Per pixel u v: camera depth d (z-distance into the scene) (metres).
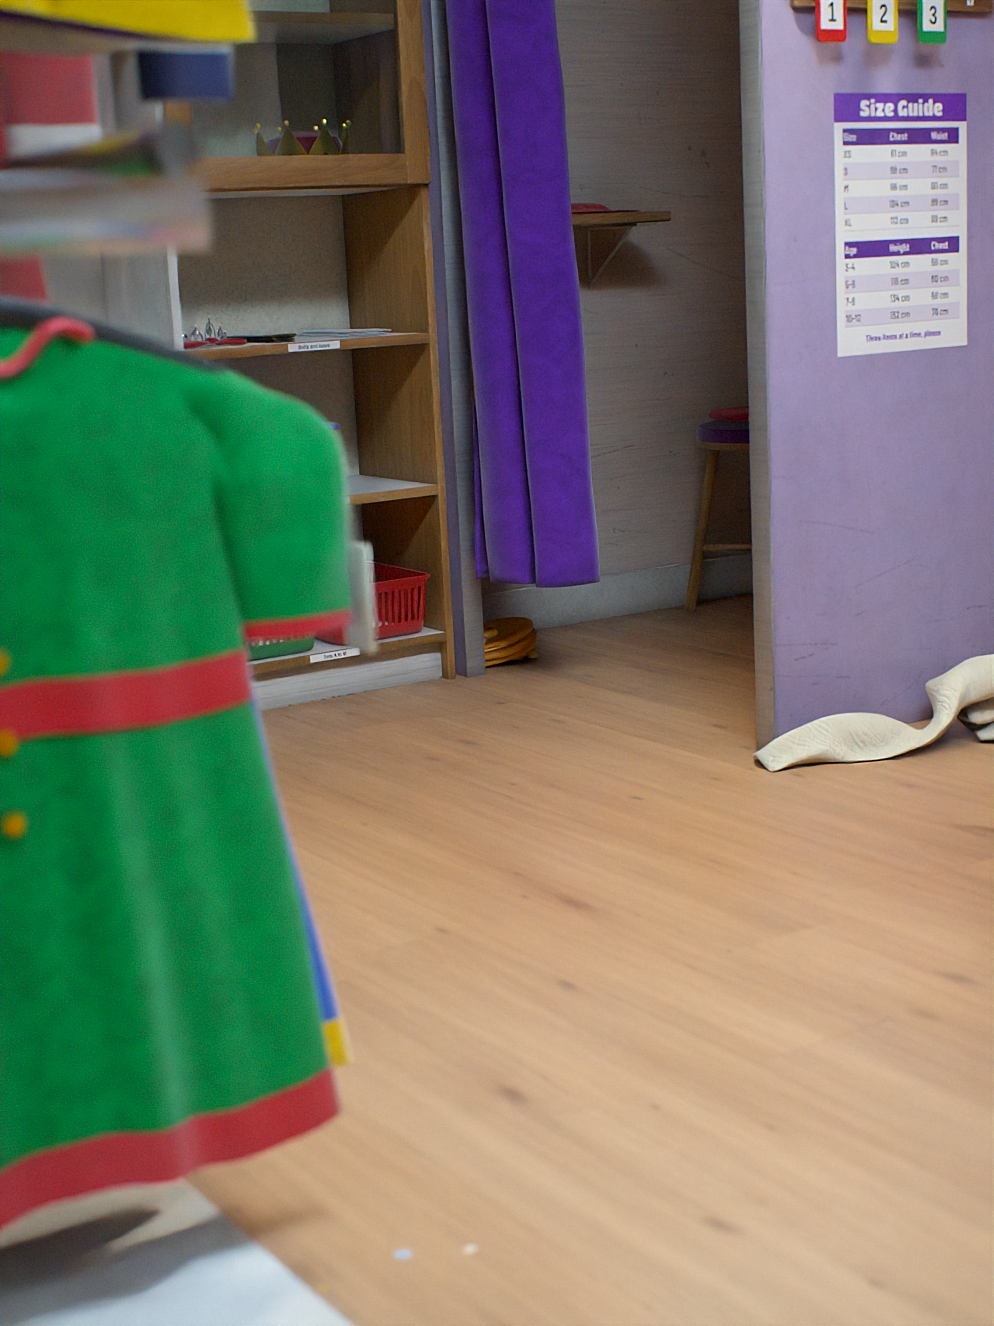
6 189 0.969
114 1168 1.466
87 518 1.392
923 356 3.364
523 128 3.643
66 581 1.387
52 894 1.416
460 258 3.891
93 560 1.398
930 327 3.363
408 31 3.748
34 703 1.389
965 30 3.310
